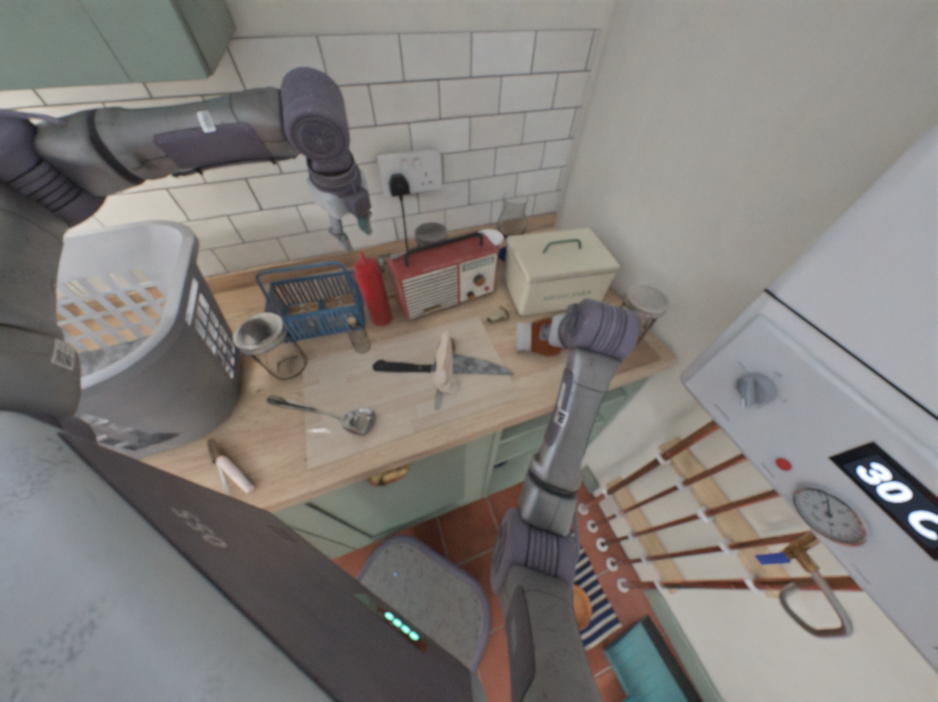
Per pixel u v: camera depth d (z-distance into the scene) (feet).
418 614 3.081
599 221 3.025
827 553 1.914
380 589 3.191
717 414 1.328
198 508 0.623
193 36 1.077
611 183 2.761
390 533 3.825
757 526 2.304
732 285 2.034
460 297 2.704
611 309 1.270
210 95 1.881
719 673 3.082
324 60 1.942
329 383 2.246
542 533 1.268
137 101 1.791
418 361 2.388
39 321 0.834
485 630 3.025
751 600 2.517
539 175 3.082
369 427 2.034
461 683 0.695
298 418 2.085
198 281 1.899
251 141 1.147
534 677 0.763
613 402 3.342
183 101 1.856
